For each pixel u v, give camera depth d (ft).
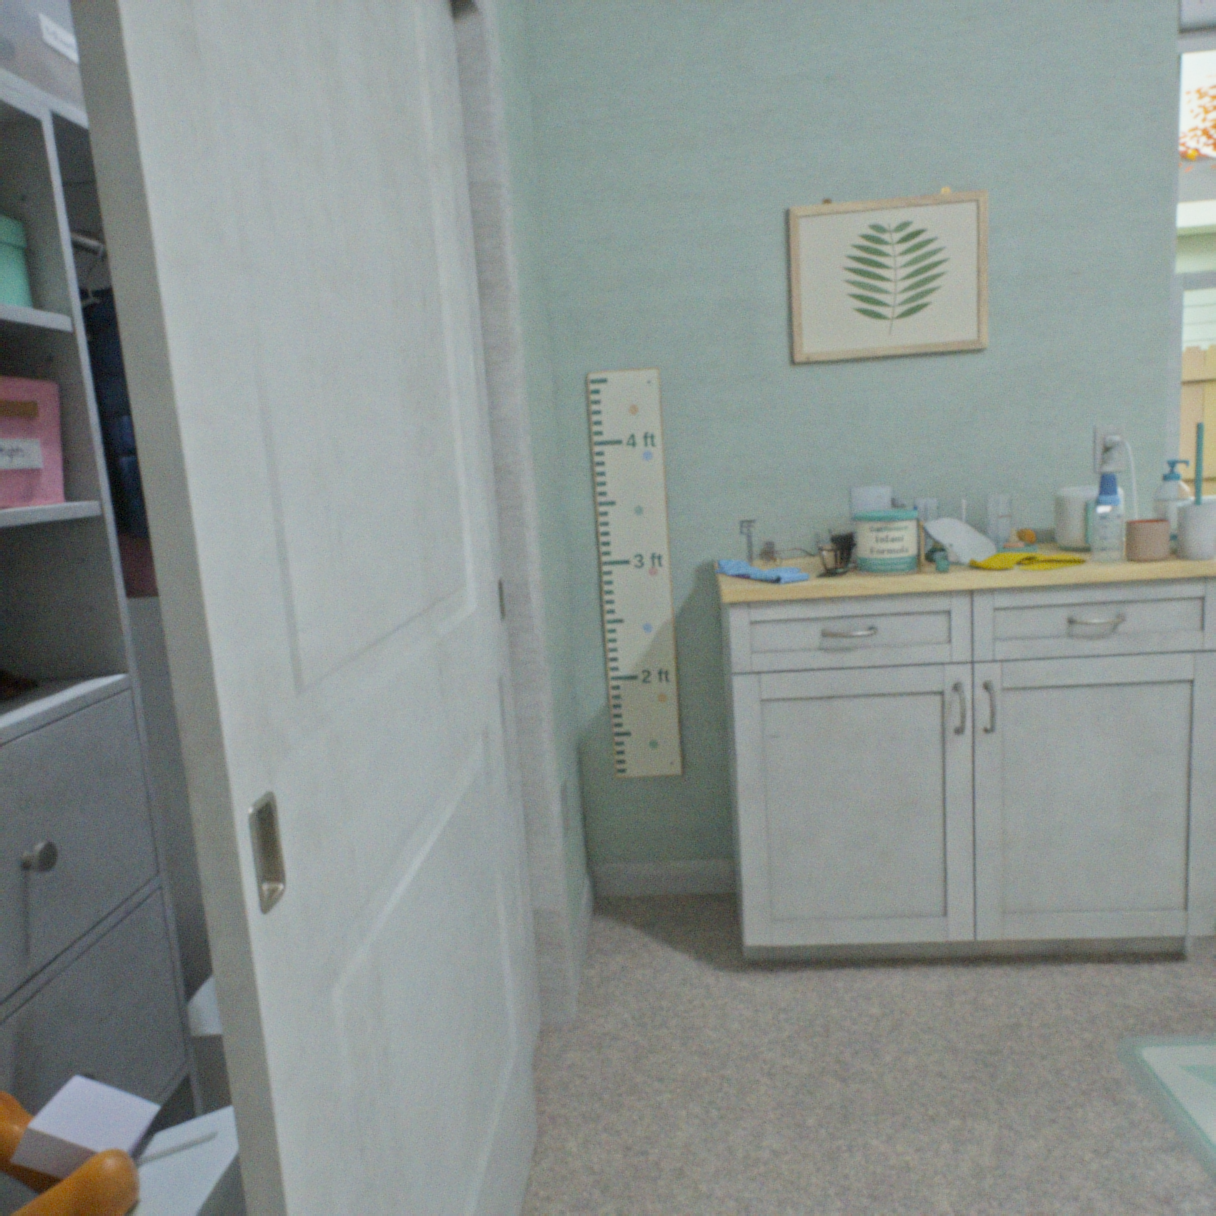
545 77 7.529
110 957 3.960
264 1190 2.330
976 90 7.329
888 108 7.392
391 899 3.295
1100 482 7.742
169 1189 2.884
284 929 2.396
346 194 3.196
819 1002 6.781
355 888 2.899
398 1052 3.238
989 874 6.790
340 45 3.225
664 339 7.795
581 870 8.028
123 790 4.109
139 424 2.036
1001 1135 5.414
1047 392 7.656
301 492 2.674
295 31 2.830
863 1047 6.257
